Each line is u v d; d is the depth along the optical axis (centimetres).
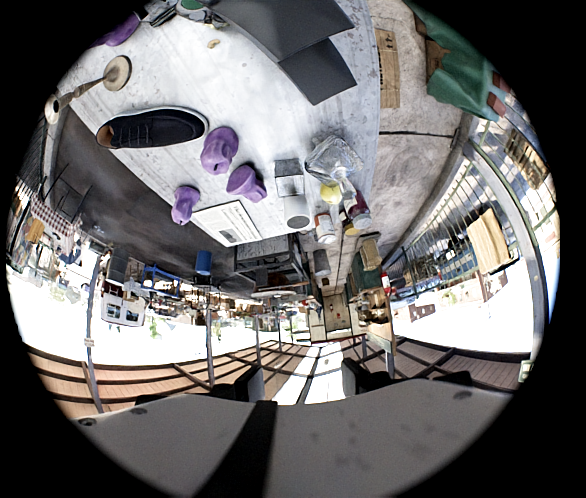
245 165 39.0
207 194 49.3
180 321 981.3
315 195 54.8
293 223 52.5
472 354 158.5
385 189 153.0
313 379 770.3
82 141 37.6
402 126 81.6
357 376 6.0
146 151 28.6
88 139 41.5
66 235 49.1
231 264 329.3
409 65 32.5
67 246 60.2
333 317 903.9
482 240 71.9
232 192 39.1
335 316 902.7
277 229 73.8
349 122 29.7
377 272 277.6
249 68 17.6
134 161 29.6
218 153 26.4
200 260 248.4
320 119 29.7
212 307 540.9
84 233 146.9
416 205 177.4
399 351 604.2
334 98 24.3
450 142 76.4
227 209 56.5
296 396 557.9
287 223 52.3
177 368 550.5
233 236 74.5
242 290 595.9
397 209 187.4
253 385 7.2
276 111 27.7
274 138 34.3
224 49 12.4
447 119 56.9
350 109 26.4
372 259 231.6
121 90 10.1
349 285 452.5
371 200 171.2
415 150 99.6
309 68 12.9
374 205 180.0
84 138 37.3
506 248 38.1
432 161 105.4
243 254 163.9
